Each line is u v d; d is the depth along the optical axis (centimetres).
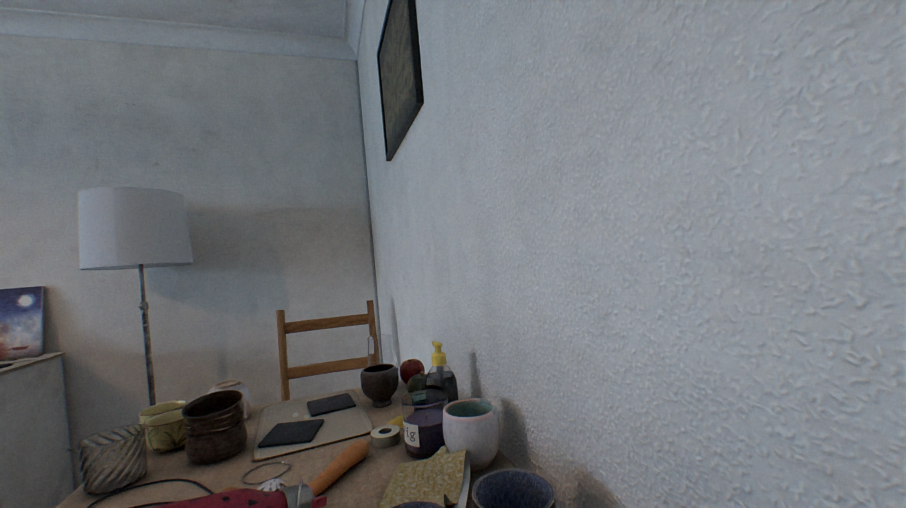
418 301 122.3
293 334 210.7
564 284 46.0
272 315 207.7
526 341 56.3
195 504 38.9
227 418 67.9
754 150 24.8
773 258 24.2
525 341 56.6
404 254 137.6
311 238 214.6
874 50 19.0
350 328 220.1
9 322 170.1
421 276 115.6
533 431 56.5
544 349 51.7
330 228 217.8
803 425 23.4
